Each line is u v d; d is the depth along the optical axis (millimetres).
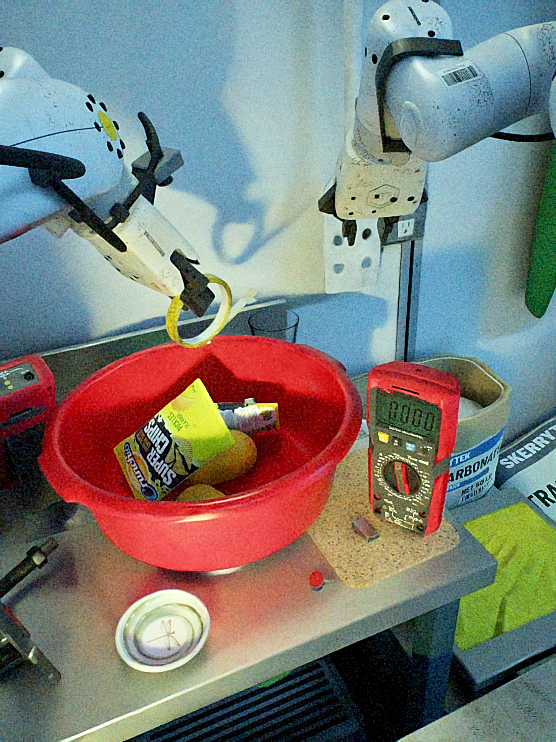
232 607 675
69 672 619
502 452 1515
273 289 1160
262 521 663
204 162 1002
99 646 642
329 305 1227
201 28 910
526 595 1066
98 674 615
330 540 746
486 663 963
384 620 673
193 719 1095
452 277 1318
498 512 1239
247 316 1133
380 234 809
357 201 709
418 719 916
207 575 715
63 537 780
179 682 603
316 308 1218
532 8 1104
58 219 522
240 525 653
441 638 818
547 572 1105
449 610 794
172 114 949
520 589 1077
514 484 1419
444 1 1035
